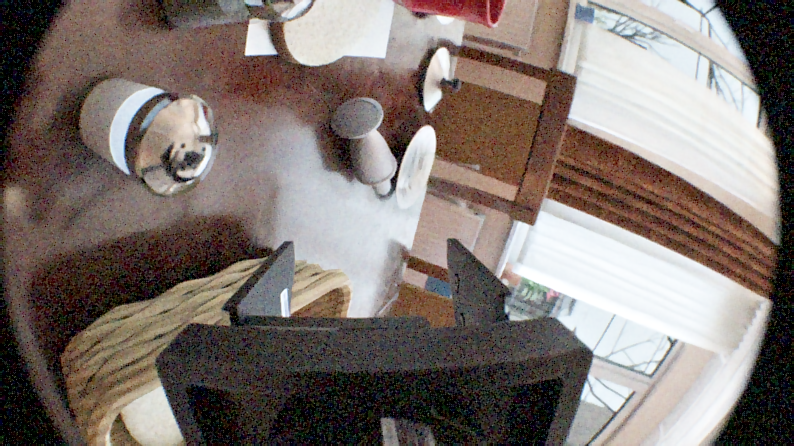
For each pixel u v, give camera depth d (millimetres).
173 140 87
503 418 86
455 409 75
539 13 1425
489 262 1922
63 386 121
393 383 66
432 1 269
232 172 223
